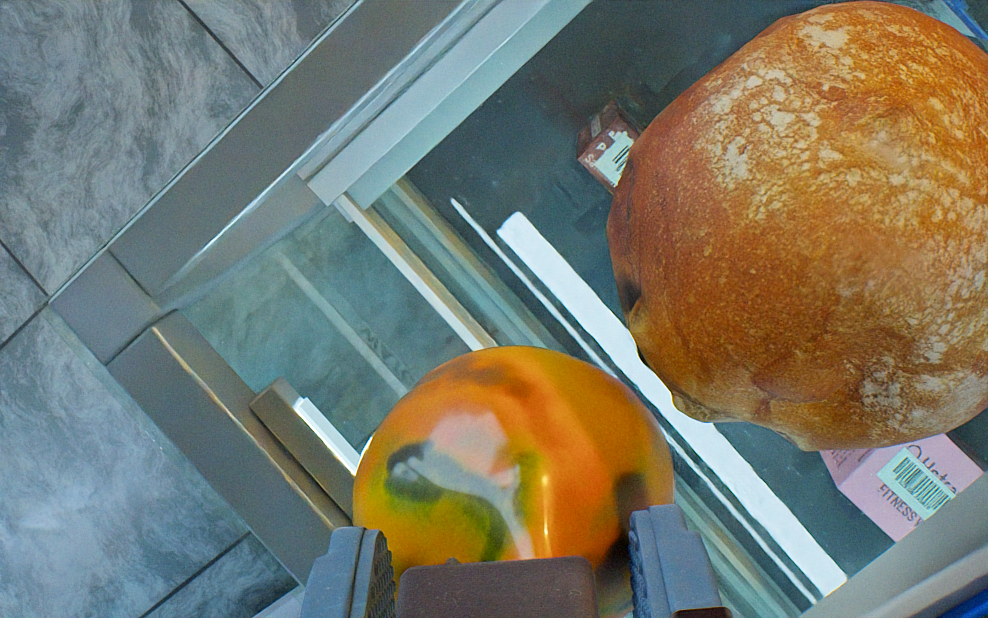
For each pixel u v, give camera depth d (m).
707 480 0.734
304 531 0.348
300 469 0.358
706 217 0.254
